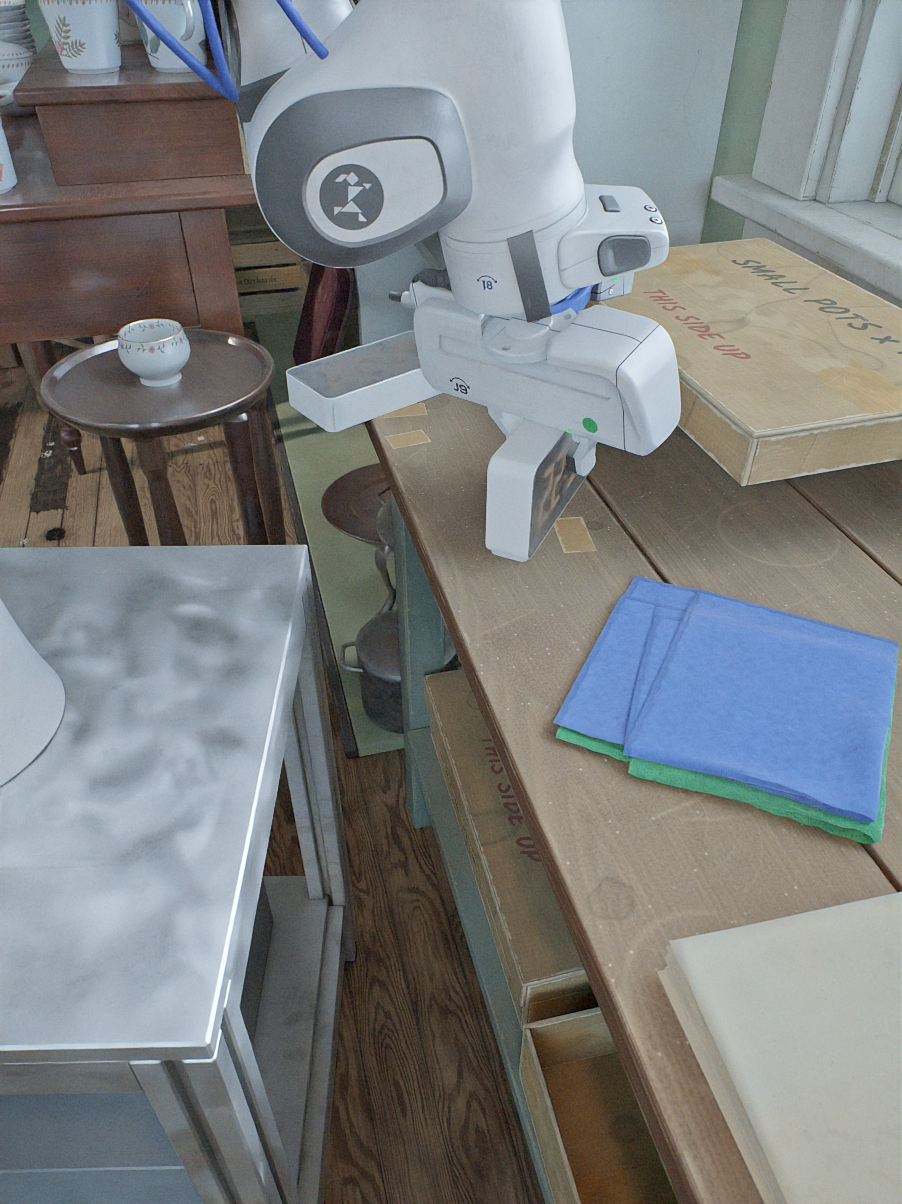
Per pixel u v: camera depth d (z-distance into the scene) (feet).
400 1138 2.929
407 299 2.061
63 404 2.811
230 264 3.181
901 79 2.657
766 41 3.000
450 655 4.083
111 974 1.360
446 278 1.761
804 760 1.496
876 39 2.566
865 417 1.814
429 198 1.463
